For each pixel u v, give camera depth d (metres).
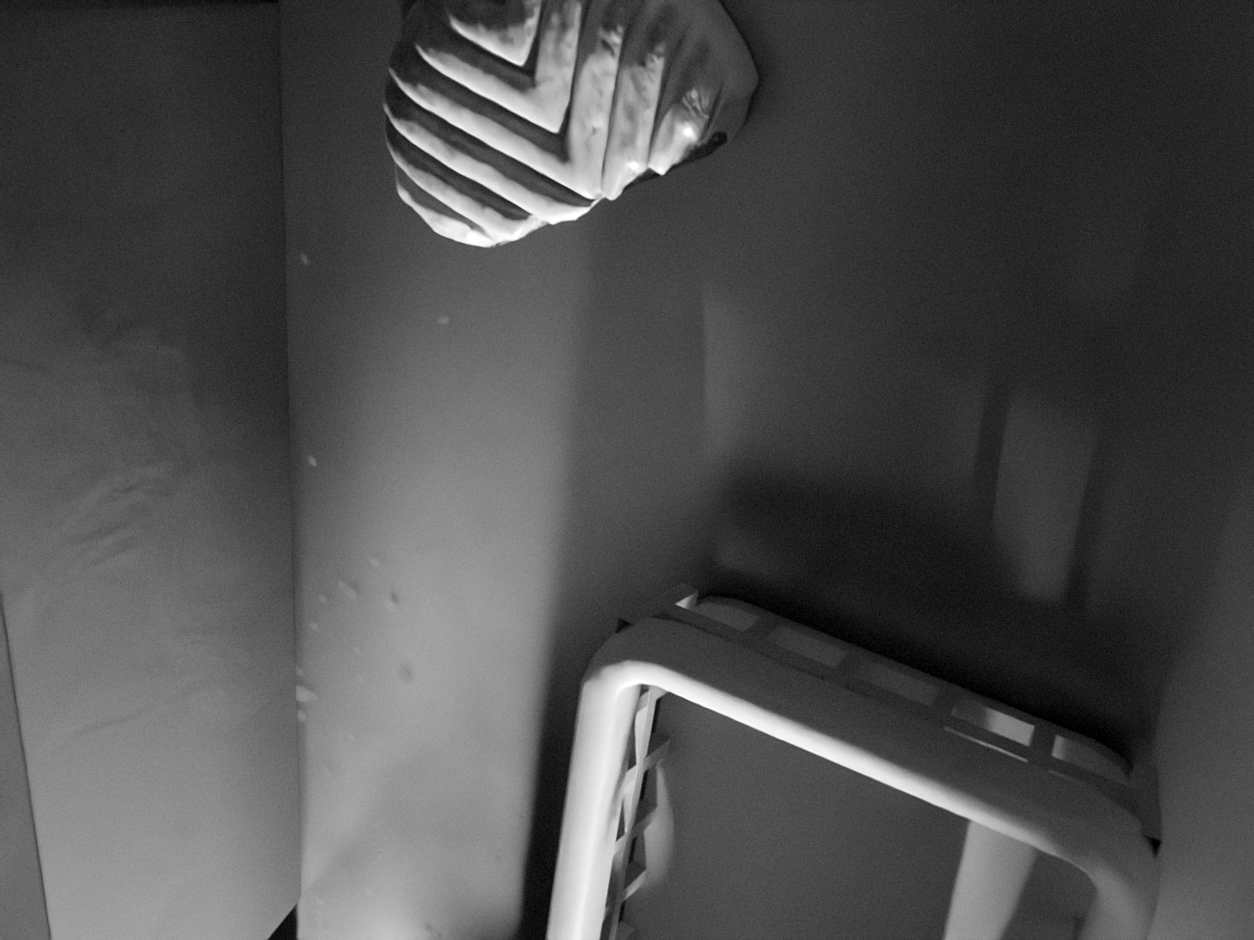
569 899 0.227
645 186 0.201
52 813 0.215
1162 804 0.202
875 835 0.223
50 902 0.220
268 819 0.283
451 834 0.278
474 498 0.240
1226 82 0.161
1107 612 0.194
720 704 0.196
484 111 0.191
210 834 0.262
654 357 0.212
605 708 0.207
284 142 0.228
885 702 0.200
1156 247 0.172
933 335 0.190
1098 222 0.174
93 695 0.217
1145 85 0.165
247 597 0.253
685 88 0.178
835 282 0.193
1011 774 0.184
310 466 0.255
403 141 0.202
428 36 0.192
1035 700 0.205
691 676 0.197
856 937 0.233
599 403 0.220
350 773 0.285
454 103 0.192
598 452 0.224
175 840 0.251
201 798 0.256
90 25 0.181
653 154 0.182
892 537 0.205
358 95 0.218
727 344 0.205
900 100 0.179
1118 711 0.199
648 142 0.183
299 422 0.252
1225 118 0.163
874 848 0.224
